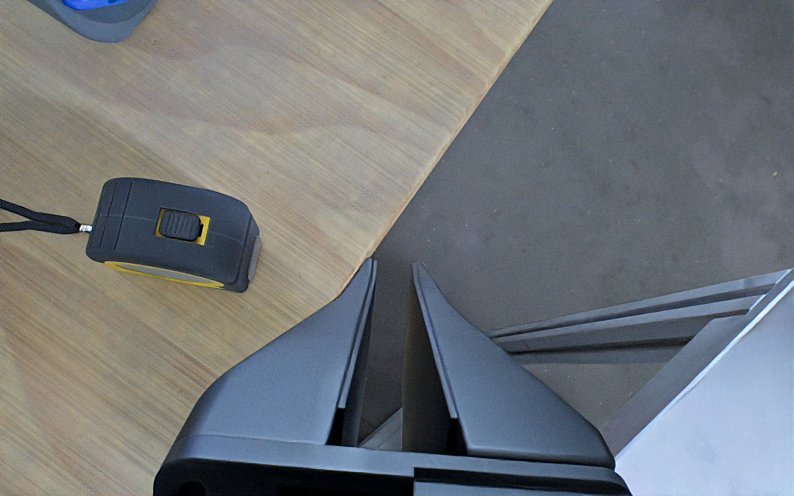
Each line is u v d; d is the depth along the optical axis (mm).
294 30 354
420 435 117
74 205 323
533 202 1262
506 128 1285
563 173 1280
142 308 317
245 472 76
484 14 368
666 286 1259
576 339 635
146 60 341
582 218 1267
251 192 334
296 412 87
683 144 1321
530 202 1261
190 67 343
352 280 139
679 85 1347
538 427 90
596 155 1295
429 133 351
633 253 1264
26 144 326
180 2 350
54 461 300
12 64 333
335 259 332
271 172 337
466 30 365
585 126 1305
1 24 337
